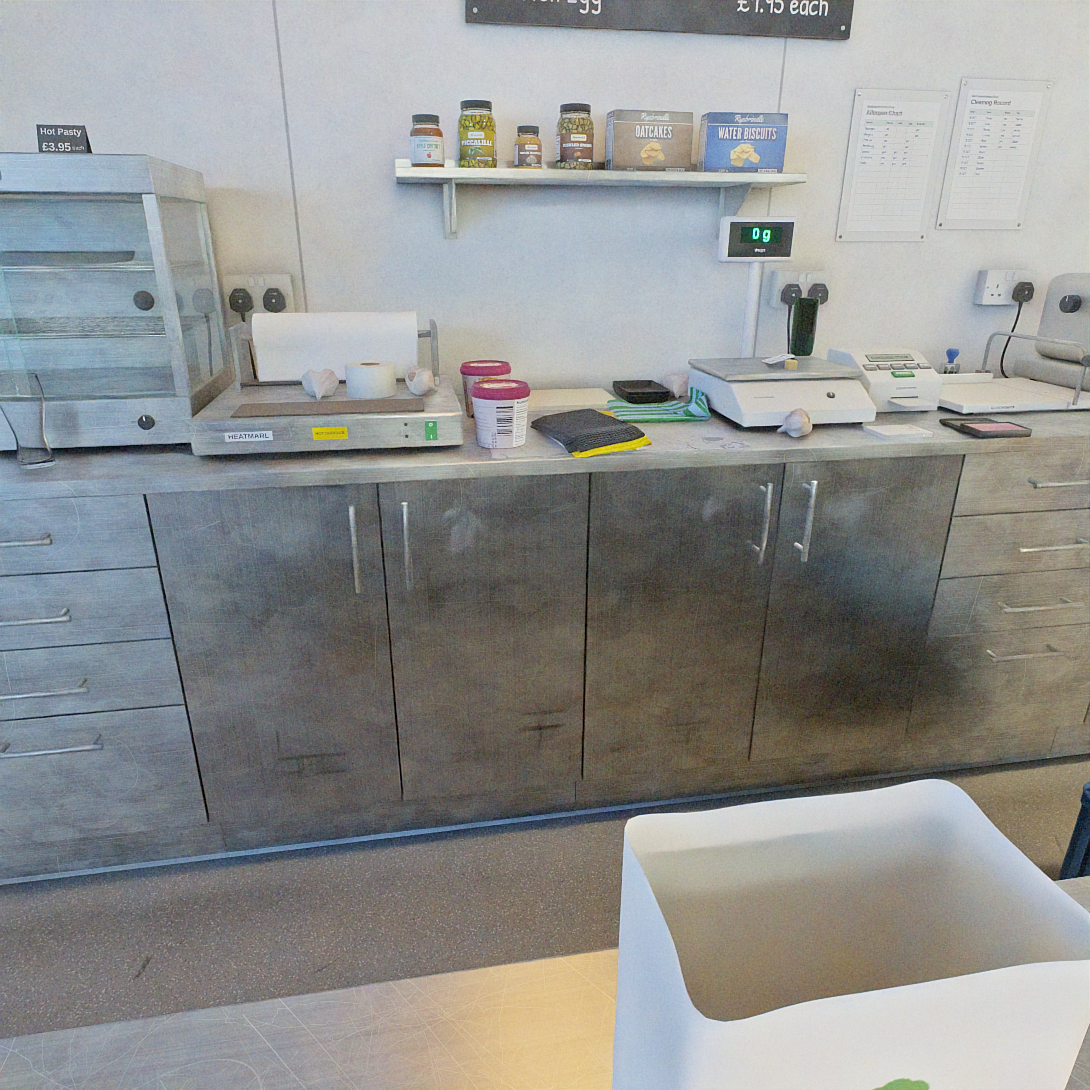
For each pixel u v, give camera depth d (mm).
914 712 1804
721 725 1720
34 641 1383
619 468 1411
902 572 1653
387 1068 376
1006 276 2055
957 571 1677
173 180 1390
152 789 1533
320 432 1370
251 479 1304
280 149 1695
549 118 1764
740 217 1736
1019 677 1820
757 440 1511
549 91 1744
